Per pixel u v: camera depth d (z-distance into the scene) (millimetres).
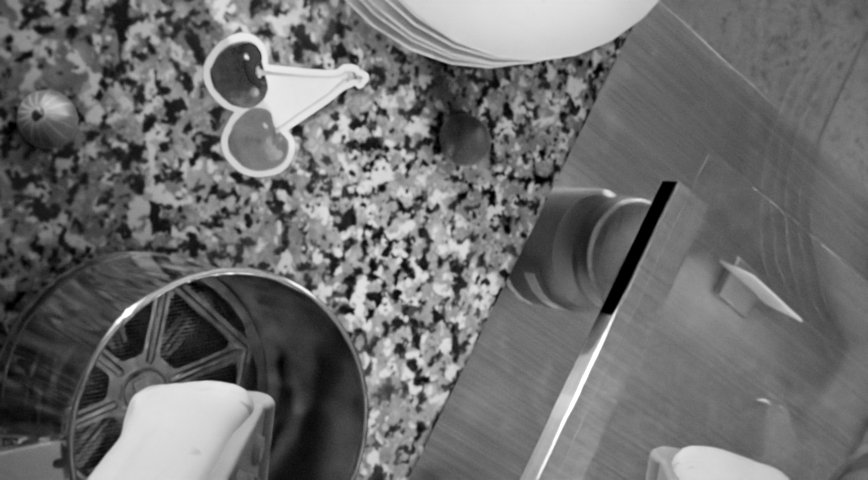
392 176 613
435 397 635
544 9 589
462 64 606
